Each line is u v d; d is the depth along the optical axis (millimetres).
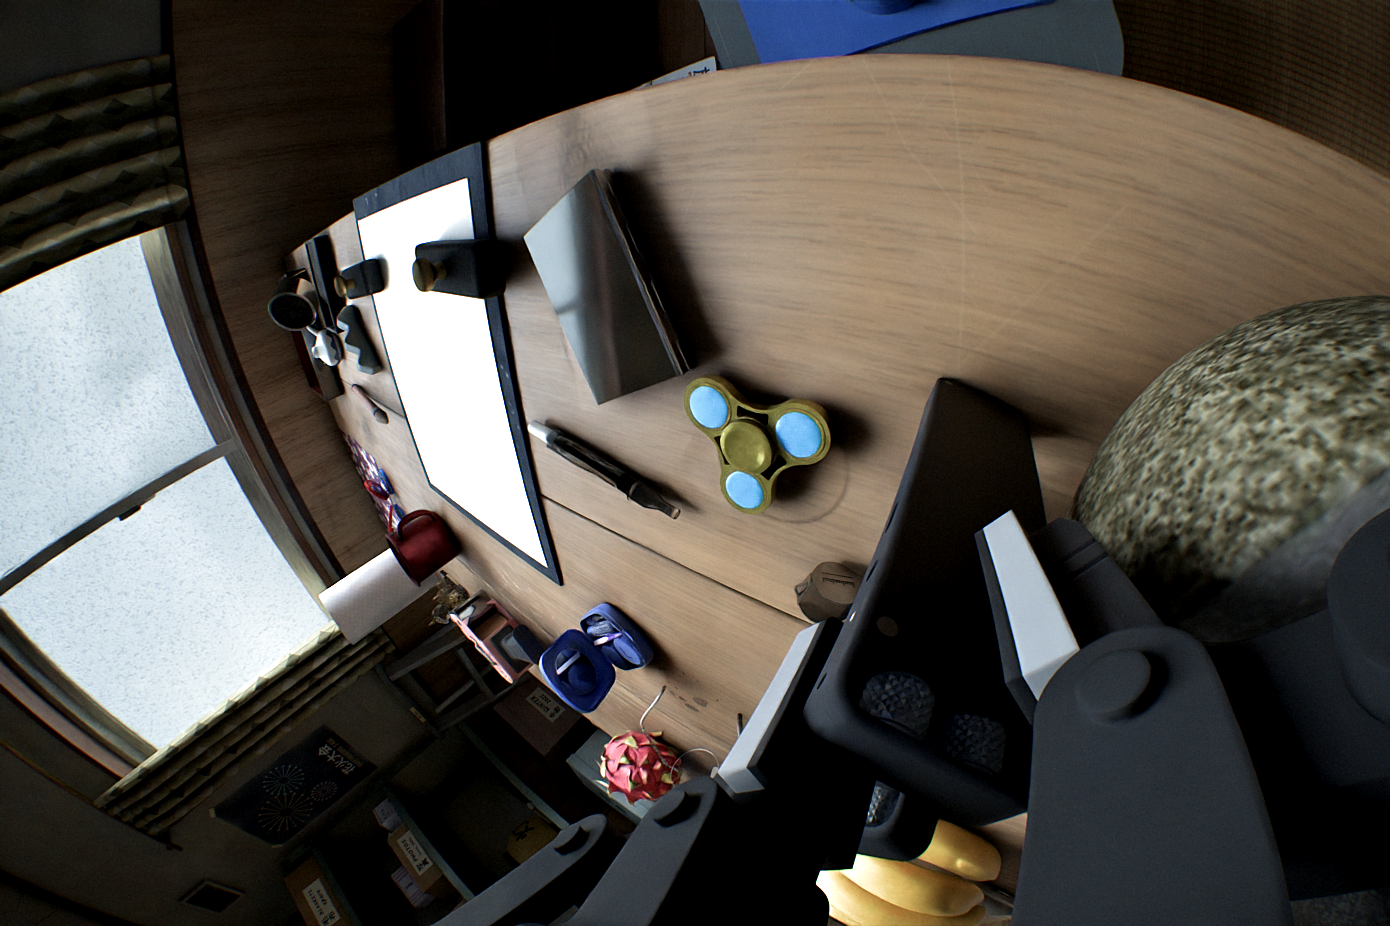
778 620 232
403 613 1155
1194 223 59
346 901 725
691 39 655
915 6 275
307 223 656
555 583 397
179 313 524
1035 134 76
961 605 53
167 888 403
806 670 58
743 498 189
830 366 149
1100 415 99
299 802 858
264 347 667
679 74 596
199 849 534
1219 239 56
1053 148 75
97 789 321
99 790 325
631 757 423
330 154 632
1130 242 74
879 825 56
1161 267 71
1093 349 93
